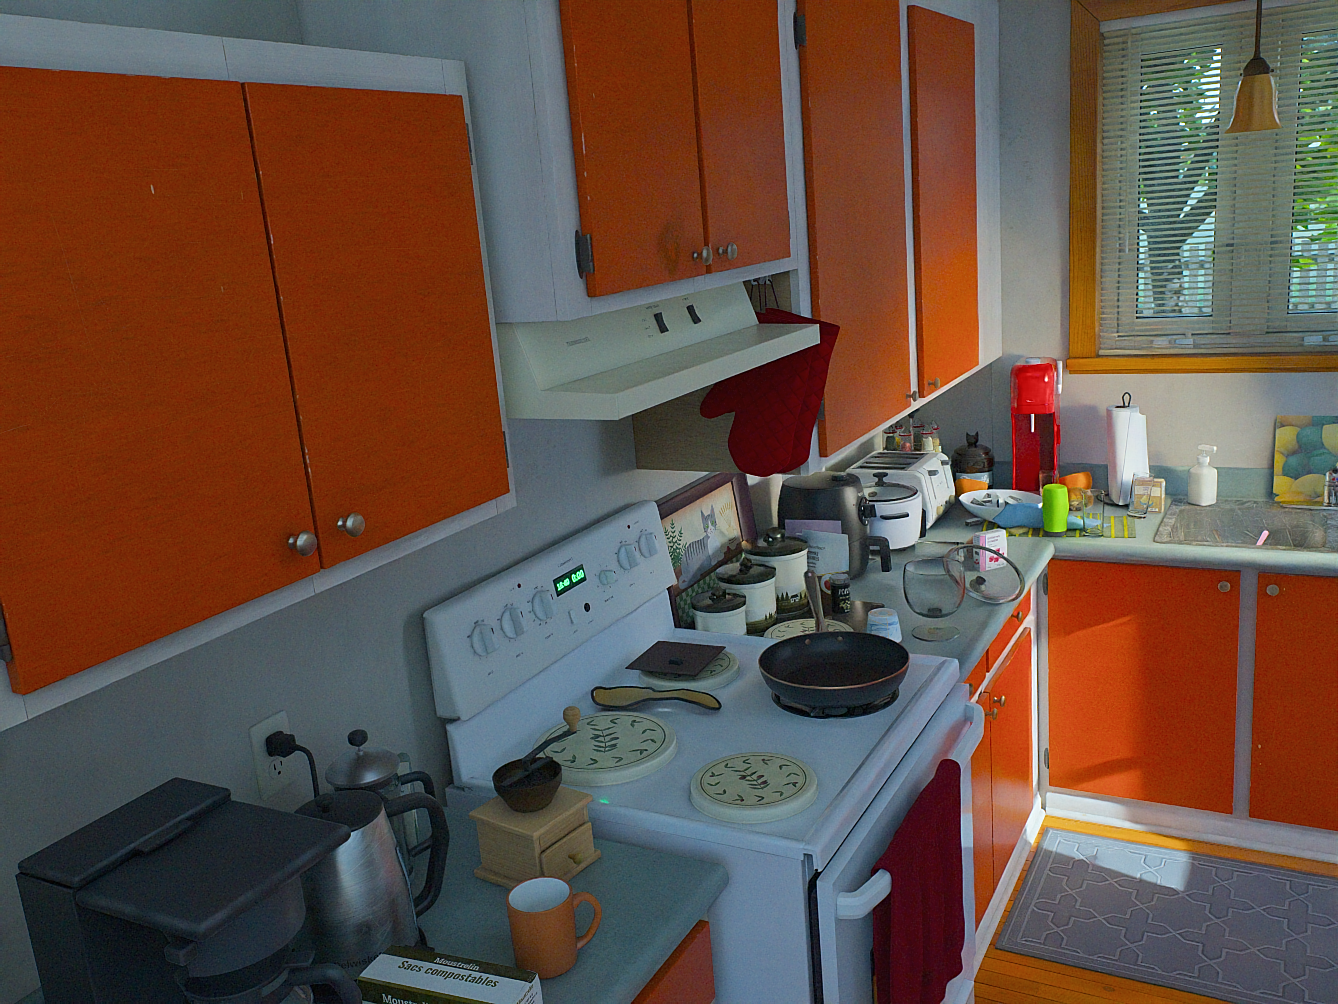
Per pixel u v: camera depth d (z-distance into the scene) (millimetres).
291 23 1697
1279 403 3457
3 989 1391
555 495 2335
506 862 1702
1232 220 3519
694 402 2494
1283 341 3511
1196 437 3585
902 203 2787
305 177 1309
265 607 1312
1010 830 3128
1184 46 3372
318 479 1346
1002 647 2954
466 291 1560
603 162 1644
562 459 2350
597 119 1625
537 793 1673
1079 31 3437
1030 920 3018
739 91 2005
